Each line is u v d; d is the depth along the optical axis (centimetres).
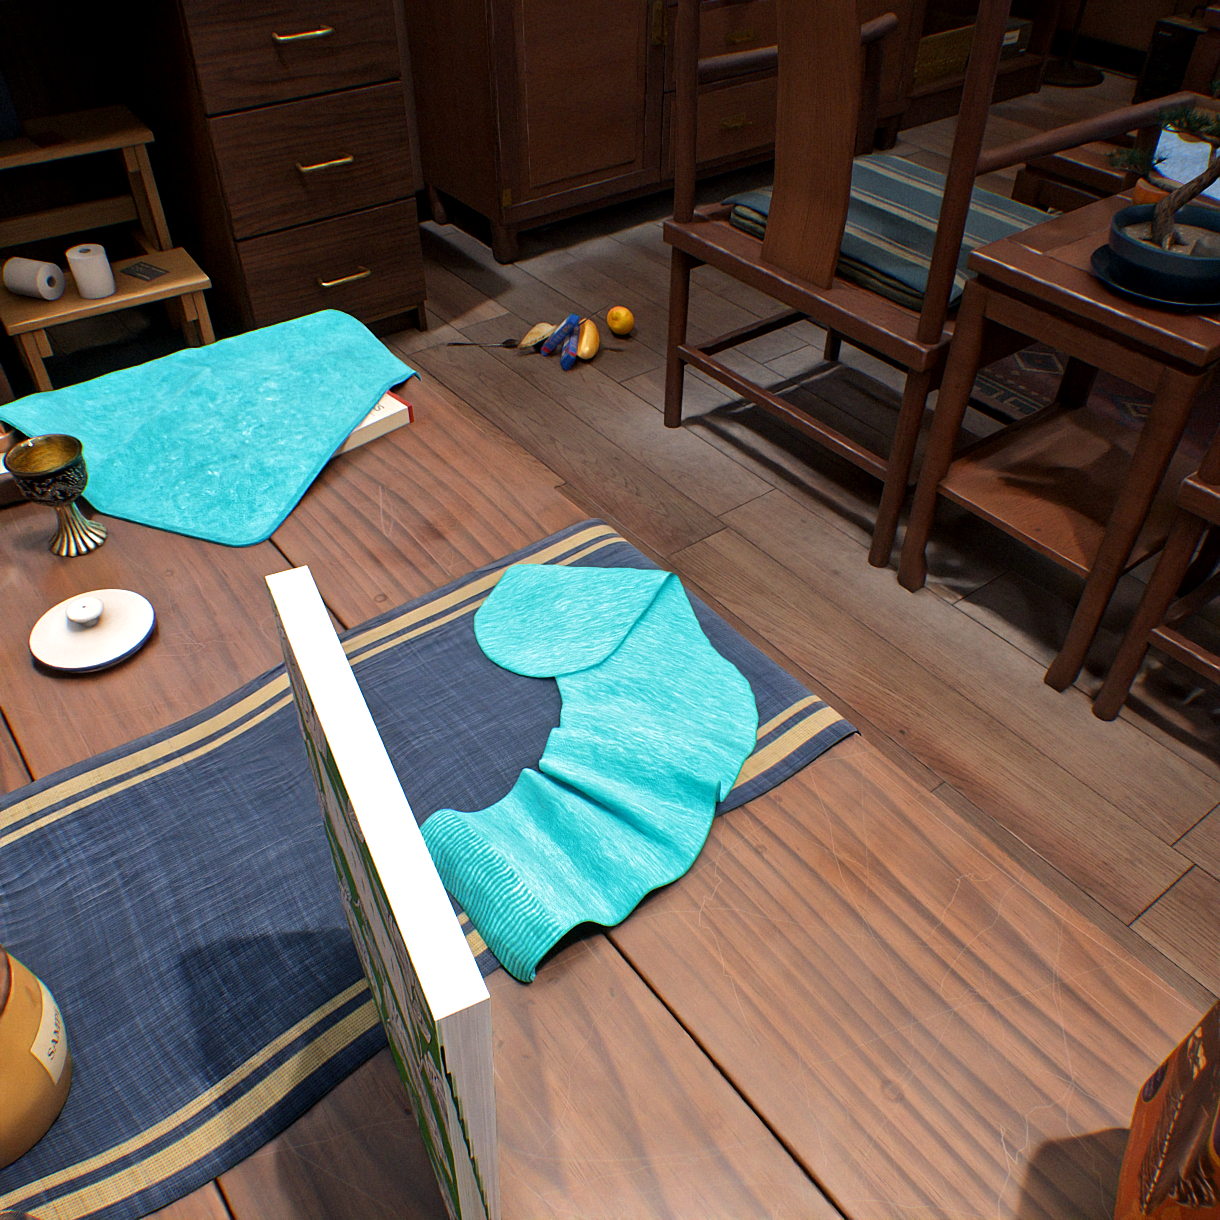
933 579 181.6
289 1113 41.9
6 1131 38.6
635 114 271.2
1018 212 181.4
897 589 179.6
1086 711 158.9
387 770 27.3
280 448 74.2
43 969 46.5
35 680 59.7
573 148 265.5
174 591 65.4
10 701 58.5
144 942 47.5
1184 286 126.8
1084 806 145.8
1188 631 172.1
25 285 200.2
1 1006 37.3
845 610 175.8
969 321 146.9
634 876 48.5
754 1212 39.4
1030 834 142.3
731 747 54.8
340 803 30.1
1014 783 148.7
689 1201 39.7
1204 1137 30.6
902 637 170.9
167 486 72.8
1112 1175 40.4
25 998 39.0
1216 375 129.8
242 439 75.1
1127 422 217.8
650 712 57.5
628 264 275.3
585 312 255.2
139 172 212.0
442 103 264.8
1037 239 144.6
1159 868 138.3
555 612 62.8
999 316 143.2
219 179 201.7
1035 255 140.7
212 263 226.2
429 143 278.0
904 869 50.5
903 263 166.1
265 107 198.2
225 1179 40.2
